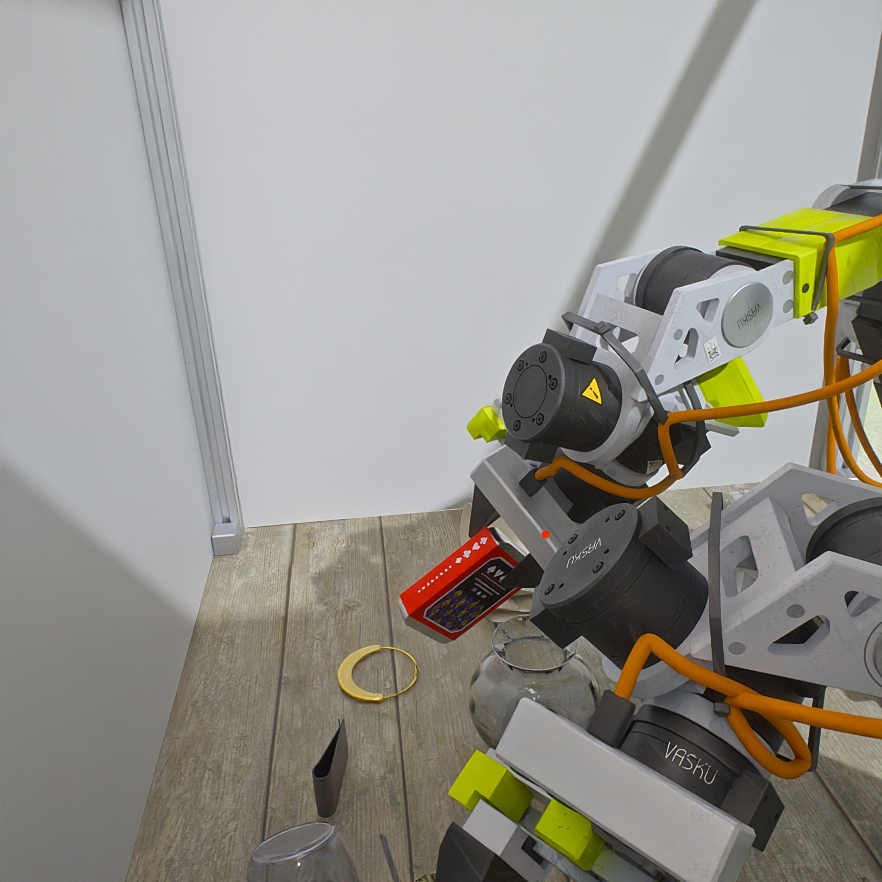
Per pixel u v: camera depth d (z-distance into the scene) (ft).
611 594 1.032
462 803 1.160
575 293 2.952
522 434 1.487
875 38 2.704
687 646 1.032
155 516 2.271
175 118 2.532
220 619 2.654
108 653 1.799
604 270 1.593
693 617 1.051
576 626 1.089
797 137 2.810
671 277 1.532
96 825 1.645
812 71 2.725
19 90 1.561
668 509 1.096
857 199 1.749
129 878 1.792
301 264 2.798
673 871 0.847
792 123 2.788
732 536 1.137
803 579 0.922
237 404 2.981
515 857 1.104
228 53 2.507
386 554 2.979
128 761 1.873
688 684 1.045
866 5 2.658
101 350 1.922
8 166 1.482
